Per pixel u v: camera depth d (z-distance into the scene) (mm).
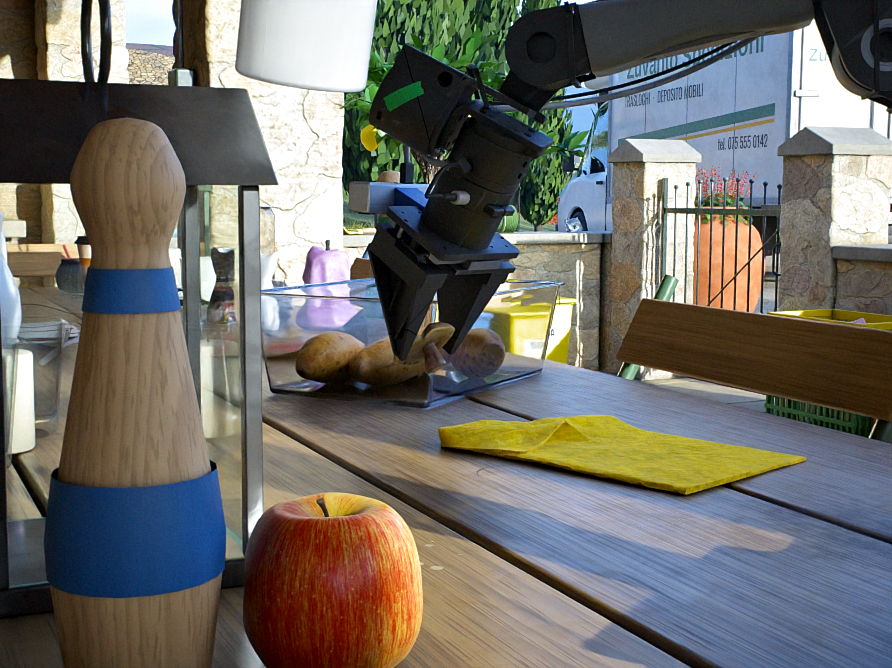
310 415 1115
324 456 962
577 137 3527
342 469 898
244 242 612
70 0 5415
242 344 620
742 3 933
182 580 465
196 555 468
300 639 491
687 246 6236
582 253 6716
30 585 587
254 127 632
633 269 6494
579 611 595
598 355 6829
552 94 1027
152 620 462
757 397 5963
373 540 497
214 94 640
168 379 467
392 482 858
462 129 999
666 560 678
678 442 989
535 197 47666
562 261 6662
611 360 6715
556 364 1455
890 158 5250
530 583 637
